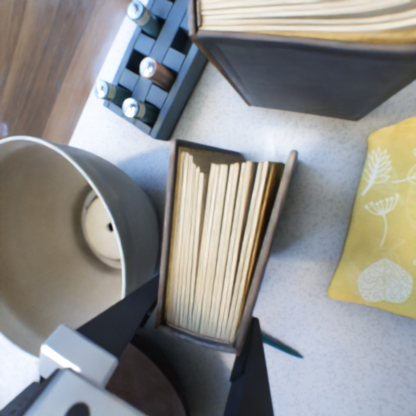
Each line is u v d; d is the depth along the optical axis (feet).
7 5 4.579
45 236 0.871
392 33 0.274
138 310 0.378
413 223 0.570
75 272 0.887
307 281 0.738
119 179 0.607
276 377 0.801
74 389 0.221
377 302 0.620
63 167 0.791
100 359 0.299
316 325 0.744
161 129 0.744
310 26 0.298
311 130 0.690
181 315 0.400
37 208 0.839
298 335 0.764
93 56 4.138
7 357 1.233
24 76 4.667
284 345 0.781
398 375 0.689
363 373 0.716
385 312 0.680
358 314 0.703
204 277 0.379
